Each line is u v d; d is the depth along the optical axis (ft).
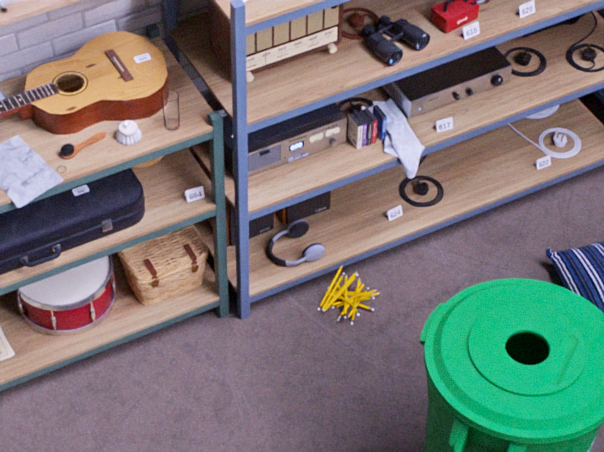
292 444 16.113
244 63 14.244
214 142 15.058
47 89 14.850
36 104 14.733
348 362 16.828
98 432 16.278
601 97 19.040
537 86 17.092
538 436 13.317
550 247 17.896
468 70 16.863
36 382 16.748
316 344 17.009
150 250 16.692
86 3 15.252
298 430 16.232
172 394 16.592
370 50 15.551
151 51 15.217
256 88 15.206
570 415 13.369
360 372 16.731
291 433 16.208
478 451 13.926
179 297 17.009
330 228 17.656
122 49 15.249
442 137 16.578
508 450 13.475
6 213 15.254
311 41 15.254
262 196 16.046
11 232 15.078
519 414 13.375
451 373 13.693
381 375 16.696
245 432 16.232
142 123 14.952
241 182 15.495
